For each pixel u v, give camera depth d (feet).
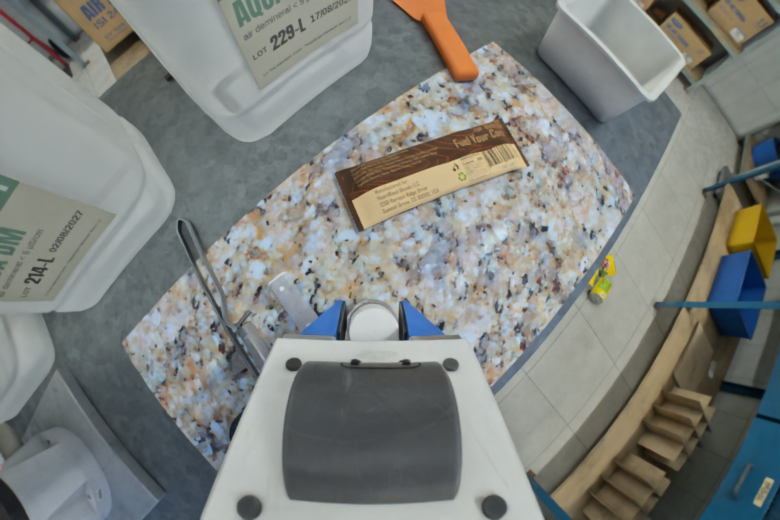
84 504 0.476
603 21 0.892
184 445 0.673
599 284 3.355
